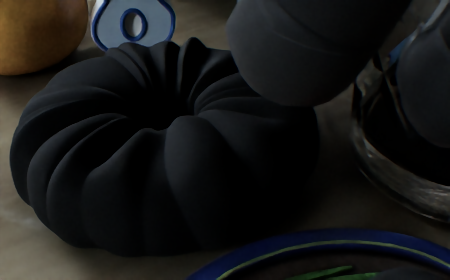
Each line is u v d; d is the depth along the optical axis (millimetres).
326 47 63
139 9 309
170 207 203
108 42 319
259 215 211
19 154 231
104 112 234
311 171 231
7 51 309
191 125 213
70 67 265
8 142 289
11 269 225
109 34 316
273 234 222
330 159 251
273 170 206
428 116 73
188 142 207
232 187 201
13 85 330
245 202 204
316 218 225
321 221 224
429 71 70
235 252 200
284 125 216
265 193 207
